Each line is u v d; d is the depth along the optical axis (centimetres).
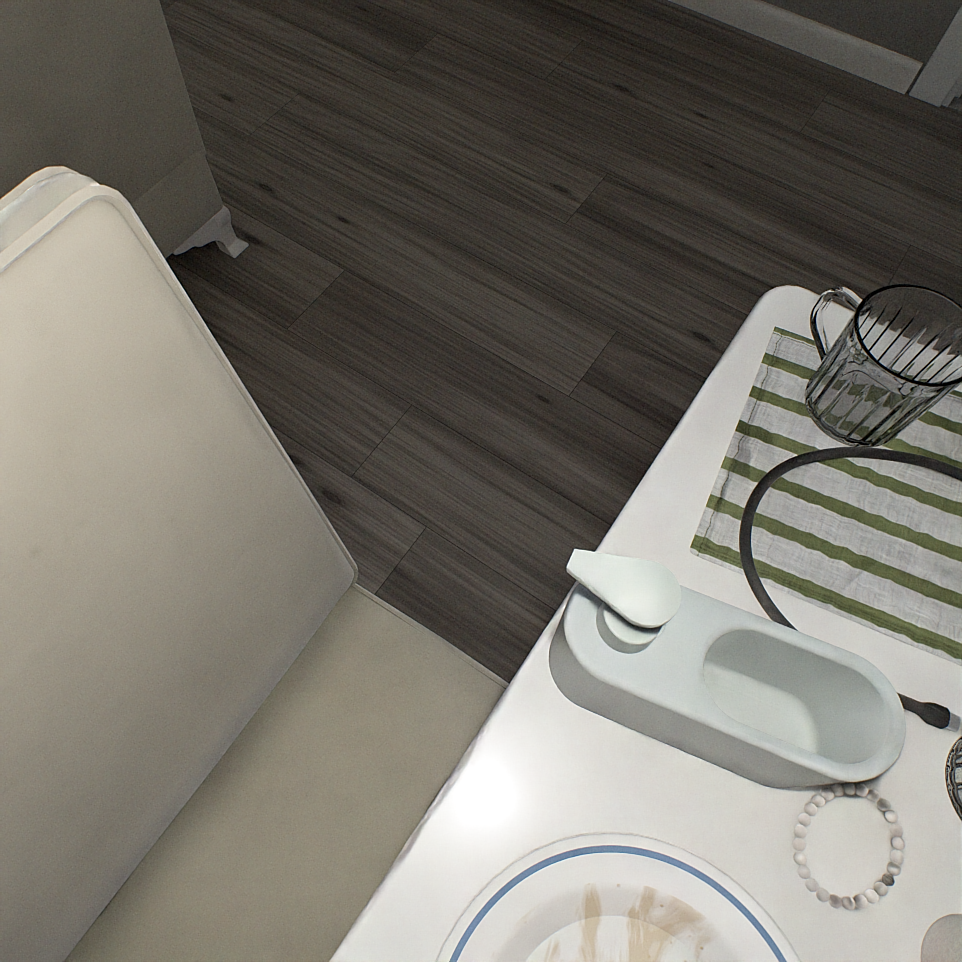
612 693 37.9
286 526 62.4
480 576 127.7
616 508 133.4
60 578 43.3
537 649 46.6
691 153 172.9
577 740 44.2
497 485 135.3
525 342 149.2
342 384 144.7
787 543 49.6
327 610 77.1
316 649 76.2
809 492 51.3
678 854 39.7
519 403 143.0
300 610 71.6
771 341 56.8
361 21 193.6
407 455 137.9
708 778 43.3
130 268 38.6
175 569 52.0
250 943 64.6
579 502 133.9
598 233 162.0
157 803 64.8
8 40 94.6
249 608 62.9
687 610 37.7
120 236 37.5
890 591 48.2
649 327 151.0
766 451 52.7
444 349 148.4
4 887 52.0
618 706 40.0
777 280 156.5
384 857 67.3
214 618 58.7
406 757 71.2
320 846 67.7
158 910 66.0
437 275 156.6
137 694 54.5
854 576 48.6
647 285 155.7
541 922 39.0
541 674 45.9
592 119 177.8
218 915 65.6
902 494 51.2
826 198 166.8
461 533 131.2
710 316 152.3
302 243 160.3
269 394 143.6
